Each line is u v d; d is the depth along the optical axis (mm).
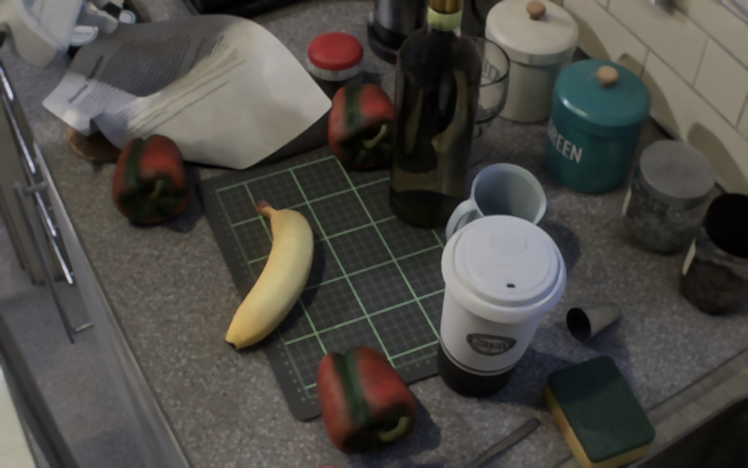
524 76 1022
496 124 1072
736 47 924
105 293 926
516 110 1062
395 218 977
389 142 984
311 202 987
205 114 984
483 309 716
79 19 907
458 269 728
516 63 1013
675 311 917
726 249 845
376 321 898
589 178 992
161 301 908
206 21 1008
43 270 1245
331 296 914
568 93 949
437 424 835
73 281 1561
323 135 1053
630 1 1047
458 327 766
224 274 930
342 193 996
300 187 1000
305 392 848
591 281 938
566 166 994
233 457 808
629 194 950
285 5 1199
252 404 841
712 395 854
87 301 1292
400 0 1061
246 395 847
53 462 1464
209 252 947
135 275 926
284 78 1009
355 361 797
